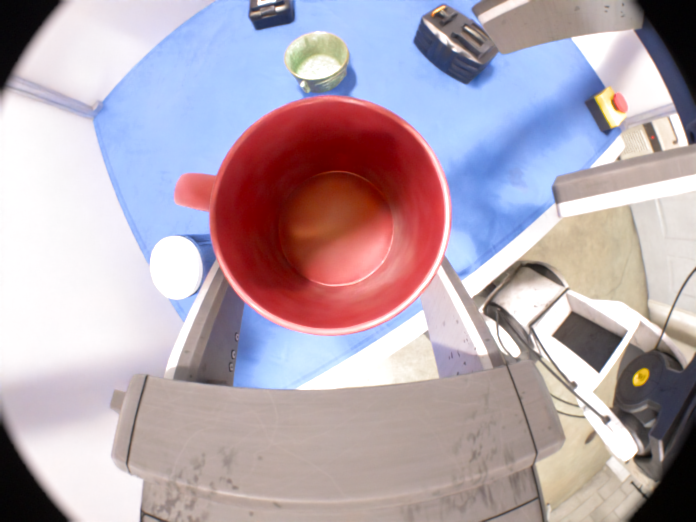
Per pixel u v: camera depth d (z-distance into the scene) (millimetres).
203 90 345
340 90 347
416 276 97
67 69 198
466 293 88
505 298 490
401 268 125
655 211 857
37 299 144
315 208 179
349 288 167
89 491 82
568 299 392
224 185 89
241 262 101
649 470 109
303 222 179
